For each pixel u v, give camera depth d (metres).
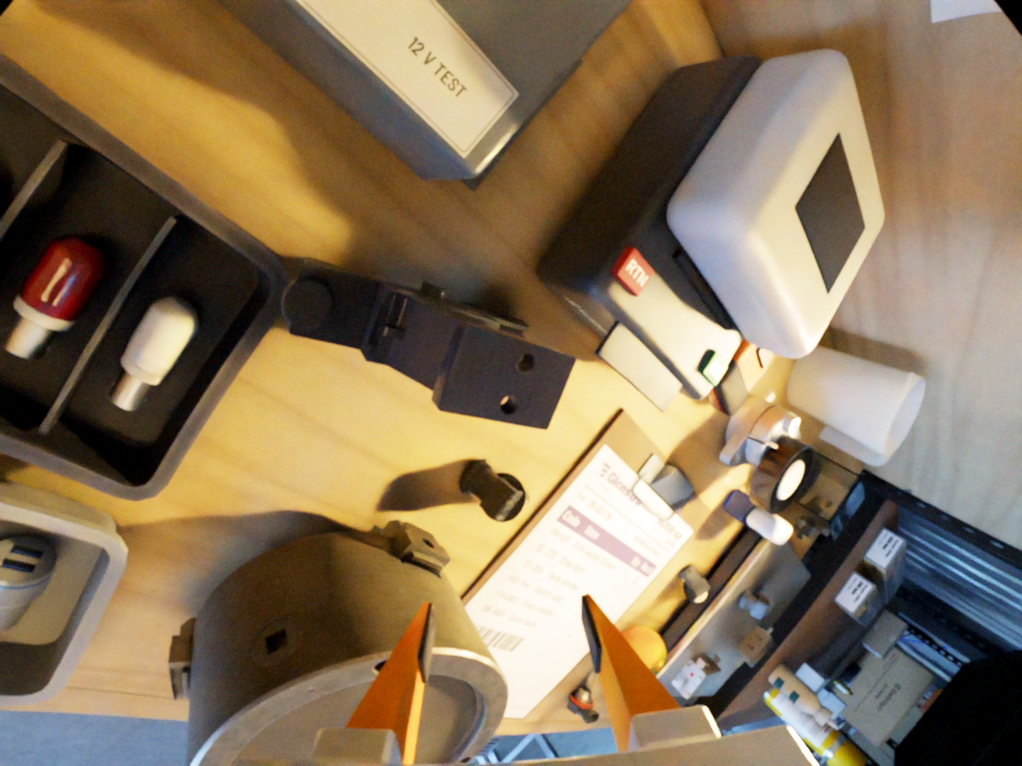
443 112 0.149
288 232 0.196
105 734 1.208
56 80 0.133
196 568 0.235
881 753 8.695
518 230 0.250
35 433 0.155
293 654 0.165
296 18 0.119
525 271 0.263
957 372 0.360
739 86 0.203
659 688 0.120
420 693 0.146
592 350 0.310
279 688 0.153
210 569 0.239
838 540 0.745
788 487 0.403
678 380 0.269
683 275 0.232
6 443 0.145
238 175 0.176
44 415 0.164
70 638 0.188
